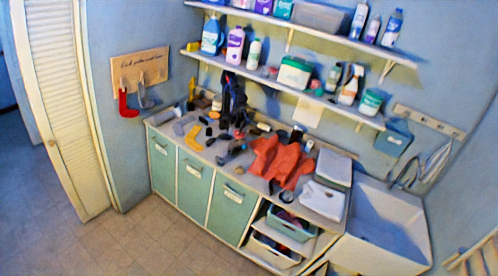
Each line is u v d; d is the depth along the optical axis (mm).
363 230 1219
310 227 1261
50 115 997
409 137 1081
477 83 801
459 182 834
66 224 1377
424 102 1011
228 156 1289
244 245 1483
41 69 889
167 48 1409
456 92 887
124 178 1495
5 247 993
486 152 701
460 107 889
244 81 1653
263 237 1505
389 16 994
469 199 697
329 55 1253
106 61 1058
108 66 1080
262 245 1303
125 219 1585
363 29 1096
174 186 1595
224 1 1396
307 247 1165
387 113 1156
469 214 648
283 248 1442
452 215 769
